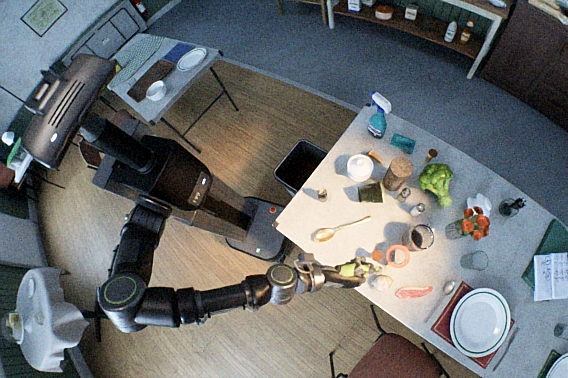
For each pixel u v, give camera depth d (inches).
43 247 94.40
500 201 27.92
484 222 21.14
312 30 95.13
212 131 85.80
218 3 134.13
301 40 93.86
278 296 16.03
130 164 18.42
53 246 91.60
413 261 29.04
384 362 33.56
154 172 19.95
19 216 92.87
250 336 56.67
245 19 113.79
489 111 60.94
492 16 43.24
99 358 63.65
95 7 113.04
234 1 128.71
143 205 20.50
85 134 13.85
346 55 83.93
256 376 52.13
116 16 125.03
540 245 23.40
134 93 62.18
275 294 15.99
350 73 79.90
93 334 67.91
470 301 24.21
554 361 16.42
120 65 72.71
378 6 74.06
